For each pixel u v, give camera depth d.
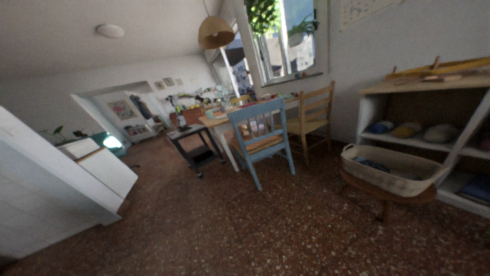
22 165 0.775
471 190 0.597
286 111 1.813
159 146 3.147
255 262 0.625
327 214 0.752
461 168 0.732
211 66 3.671
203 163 1.383
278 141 0.999
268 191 1.017
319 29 1.023
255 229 0.770
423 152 0.831
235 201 1.003
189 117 3.572
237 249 0.695
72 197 0.930
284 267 0.584
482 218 0.578
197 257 0.705
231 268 0.626
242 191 1.085
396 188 0.528
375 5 0.720
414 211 0.664
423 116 0.757
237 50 3.852
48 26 1.488
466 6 0.529
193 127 1.389
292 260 0.600
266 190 1.032
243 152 0.866
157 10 1.663
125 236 0.945
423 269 0.486
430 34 0.625
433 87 0.502
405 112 0.812
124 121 3.922
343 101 1.110
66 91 2.754
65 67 2.476
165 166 1.945
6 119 0.779
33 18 1.347
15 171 0.773
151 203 1.222
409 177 0.553
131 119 3.977
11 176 0.823
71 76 2.714
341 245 0.608
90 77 2.831
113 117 3.784
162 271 0.683
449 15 0.566
